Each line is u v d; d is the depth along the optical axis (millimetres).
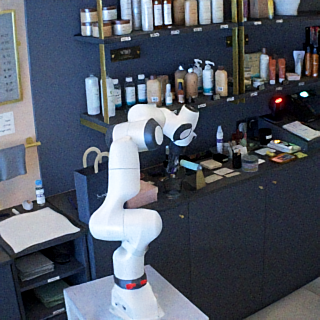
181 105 2770
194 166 2670
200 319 2006
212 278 2883
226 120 3306
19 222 2452
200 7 2755
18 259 2426
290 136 3258
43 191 2614
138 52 2807
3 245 2254
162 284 2249
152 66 2907
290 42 3481
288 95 3476
